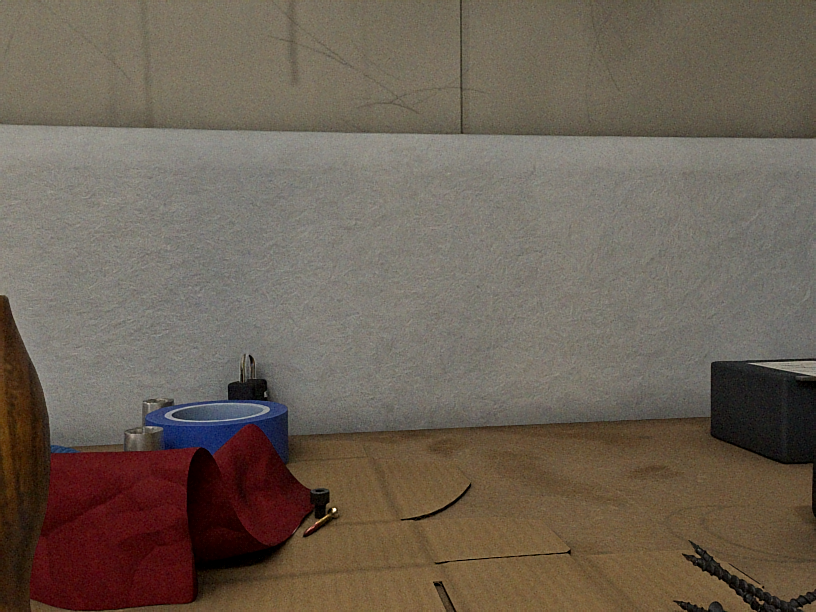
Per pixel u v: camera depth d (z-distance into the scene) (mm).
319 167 749
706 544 445
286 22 784
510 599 366
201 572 405
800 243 836
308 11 787
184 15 768
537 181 784
